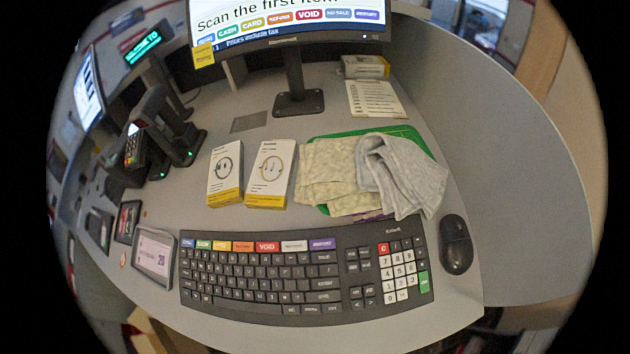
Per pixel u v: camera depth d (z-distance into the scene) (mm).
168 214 280
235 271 211
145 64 285
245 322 177
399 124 394
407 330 171
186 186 318
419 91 400
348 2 199
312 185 287
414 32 332
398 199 245
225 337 162
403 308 186
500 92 152
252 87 522
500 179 181
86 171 425
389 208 237
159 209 285
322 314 189
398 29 407
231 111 453
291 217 281
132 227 246
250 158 351
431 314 179
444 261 210
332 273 213
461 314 166
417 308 190
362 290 204
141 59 223
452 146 306
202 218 279
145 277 178
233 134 396
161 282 192
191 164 346
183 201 298
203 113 468
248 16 200
